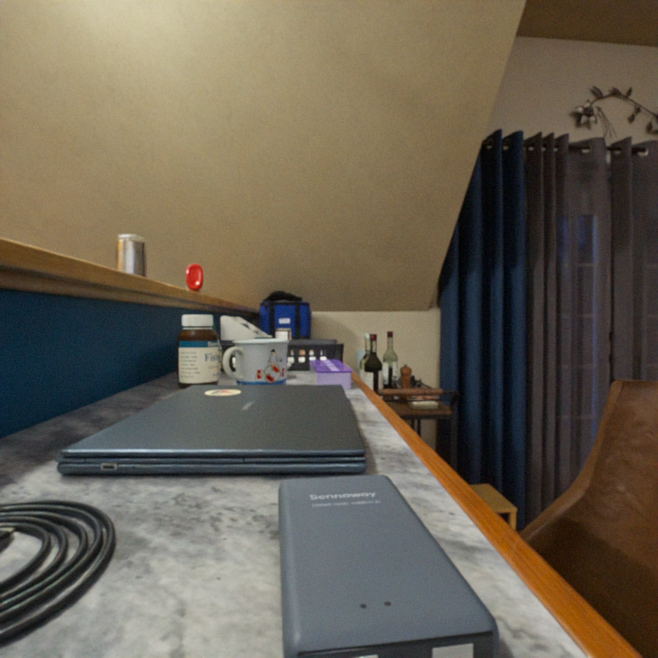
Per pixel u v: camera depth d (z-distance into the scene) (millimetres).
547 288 2337
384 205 1878
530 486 2362
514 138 2285
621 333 2371
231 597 167
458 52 1414
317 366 766
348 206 1875
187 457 301
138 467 298
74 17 1283
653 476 564
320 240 2014
